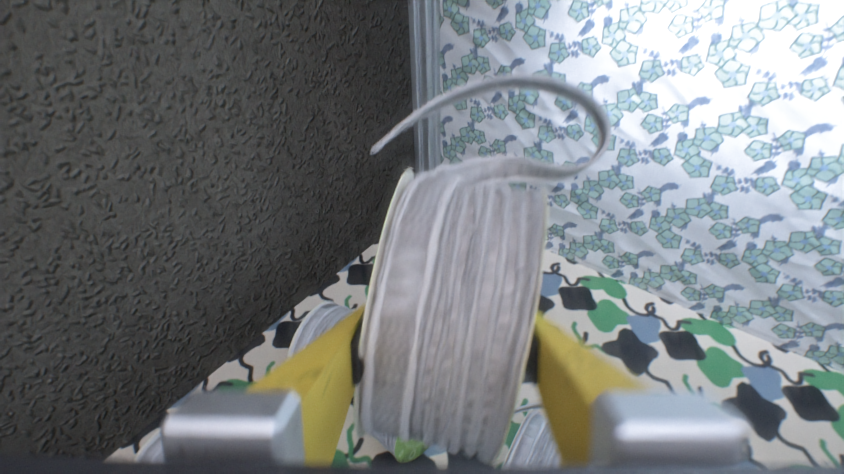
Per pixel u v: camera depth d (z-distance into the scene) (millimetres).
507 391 132
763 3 402
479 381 133
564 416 103
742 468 61
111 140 575
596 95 536
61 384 636
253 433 72
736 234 519
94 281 622
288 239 884
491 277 136
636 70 495
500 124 637
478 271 137
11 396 589
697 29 442
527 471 62
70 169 550
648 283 624
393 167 1064
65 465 65
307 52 760
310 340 473
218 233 753
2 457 66
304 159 841
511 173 230
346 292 650
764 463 451
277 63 723
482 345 133
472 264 137
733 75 443
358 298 640
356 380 133
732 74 444
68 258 585
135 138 597
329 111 846
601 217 616
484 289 135
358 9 811
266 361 565
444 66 644
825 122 418
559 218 659
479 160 225
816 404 496
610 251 635
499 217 150
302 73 768
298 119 797
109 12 523
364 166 981
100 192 587
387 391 139
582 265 676
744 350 554
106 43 532
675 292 606
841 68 392
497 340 132
